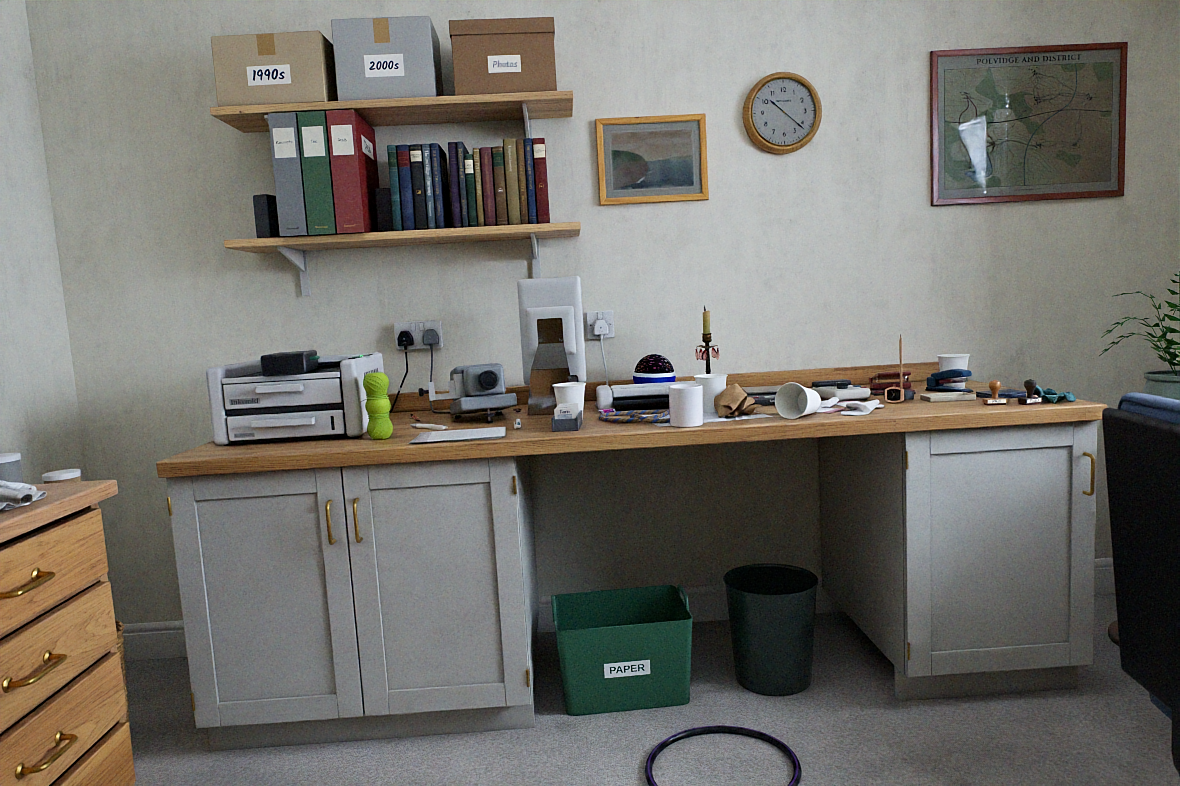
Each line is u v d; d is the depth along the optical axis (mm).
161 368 2495
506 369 2538
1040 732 1886
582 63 2441
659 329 2542
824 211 2520
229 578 1904
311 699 1939
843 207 2521
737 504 2617
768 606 2077
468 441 1875
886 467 2045
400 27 2195
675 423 1915
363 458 1847
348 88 2205
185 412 2513
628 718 2054
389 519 1903
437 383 2534
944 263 2554
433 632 1939
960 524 1960
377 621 1923
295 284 2482
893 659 2074
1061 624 2000
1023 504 1961
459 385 2209
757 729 1968
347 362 1993
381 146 2445
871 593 2202
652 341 2546
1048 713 1967
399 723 2017
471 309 2512
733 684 2203
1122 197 2552
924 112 2498
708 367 2389
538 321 2265
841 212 2523
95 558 1369
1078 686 2089
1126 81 2492
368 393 1966
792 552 2643
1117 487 1125
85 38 2377
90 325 2472
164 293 2469
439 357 2525
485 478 1894
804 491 2621
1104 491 2662
